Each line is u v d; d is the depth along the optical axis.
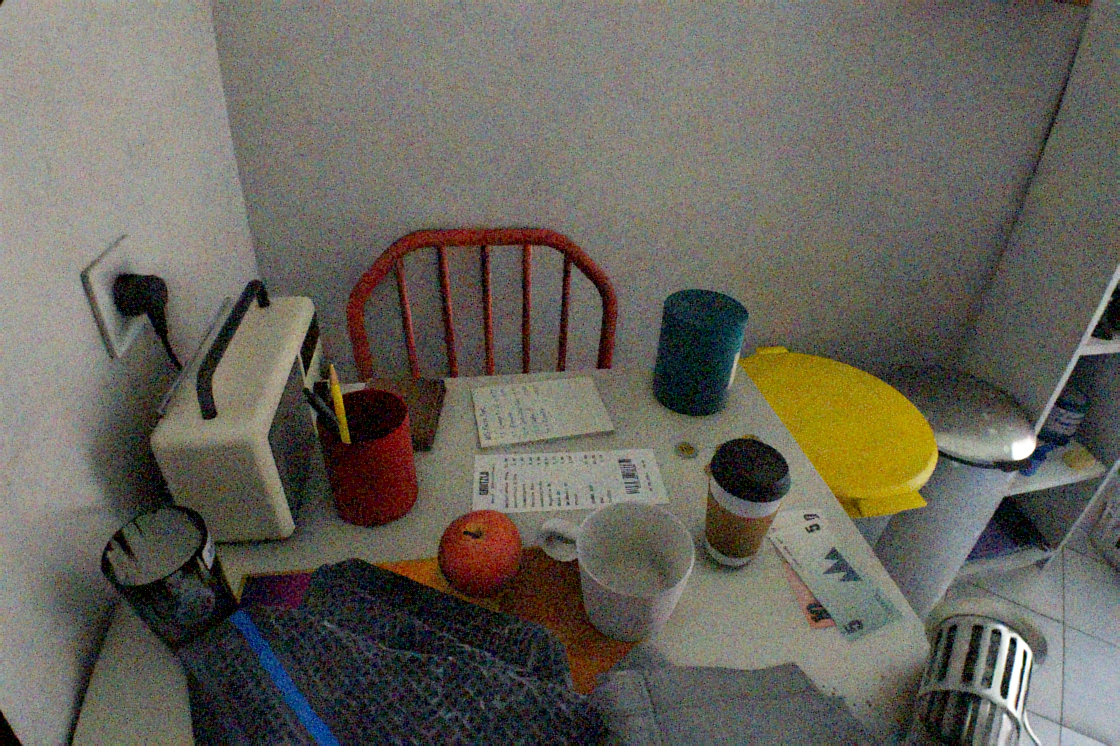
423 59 0.771
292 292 0.902
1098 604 1.395
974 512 1.039
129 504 0.483
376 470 0.496
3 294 0.335
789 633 0.474
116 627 0.413
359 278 0.843
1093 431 1.336
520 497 0.574
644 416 0.697
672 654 0.451
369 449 0.482
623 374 0.767
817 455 0.864
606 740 0.351
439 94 0.800
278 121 0.769
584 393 0.715
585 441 0.651
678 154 0.921
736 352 0.676
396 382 0.682
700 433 0.679
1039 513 1.492
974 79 0.955
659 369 0.706
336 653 0.388
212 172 0.701
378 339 0.978
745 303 1.103
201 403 0.432
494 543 0.449
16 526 0.333
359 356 0.867
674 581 0.475
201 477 0.441
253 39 0.709
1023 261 1.116
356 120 0.793
